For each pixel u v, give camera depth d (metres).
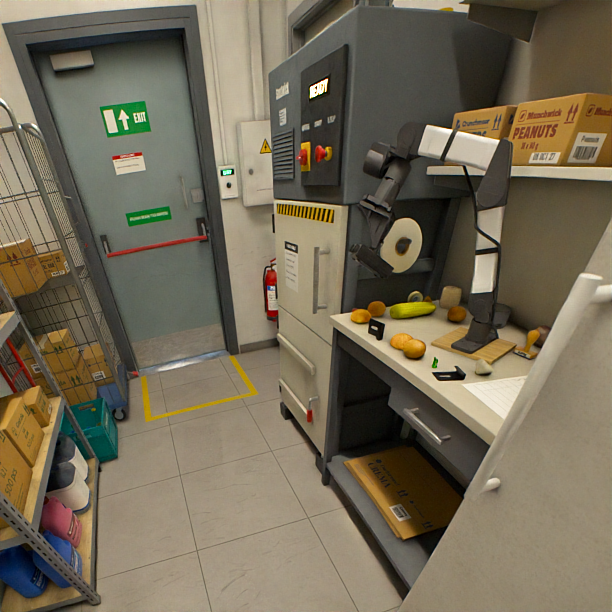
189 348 3.063
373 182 0.935
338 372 1.340
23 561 1.314
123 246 2.320
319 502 1.778
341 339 1.198
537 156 0.658
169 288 2.634
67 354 2.054
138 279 2.515
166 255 2.450
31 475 1.261
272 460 2.034
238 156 2.030
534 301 0.975
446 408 0.780
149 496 1.922
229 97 1.796
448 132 0.653
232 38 1.608
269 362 2.935
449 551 0.712
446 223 1.080
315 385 1.638
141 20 1.466
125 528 1.776
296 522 1.703
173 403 2.598
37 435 1.393
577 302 0.298
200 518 1.776
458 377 0.826
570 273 0.850
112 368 2.158
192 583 1.521
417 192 0.983
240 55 1.668
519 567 0.533
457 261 1.196
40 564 1.282
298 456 2.038
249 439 2.193
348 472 1.665
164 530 1.743
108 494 1.967
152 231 2.305
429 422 0.876
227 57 1.661
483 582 0.630
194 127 1.917
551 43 0.685
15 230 1.967
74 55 1.534
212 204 2.192
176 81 1.751
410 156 0.729
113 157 1.932
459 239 1.153
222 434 2.256
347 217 1.005
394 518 1.411
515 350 0.899
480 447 0.730
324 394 1.568
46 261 1.909
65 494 1.609
